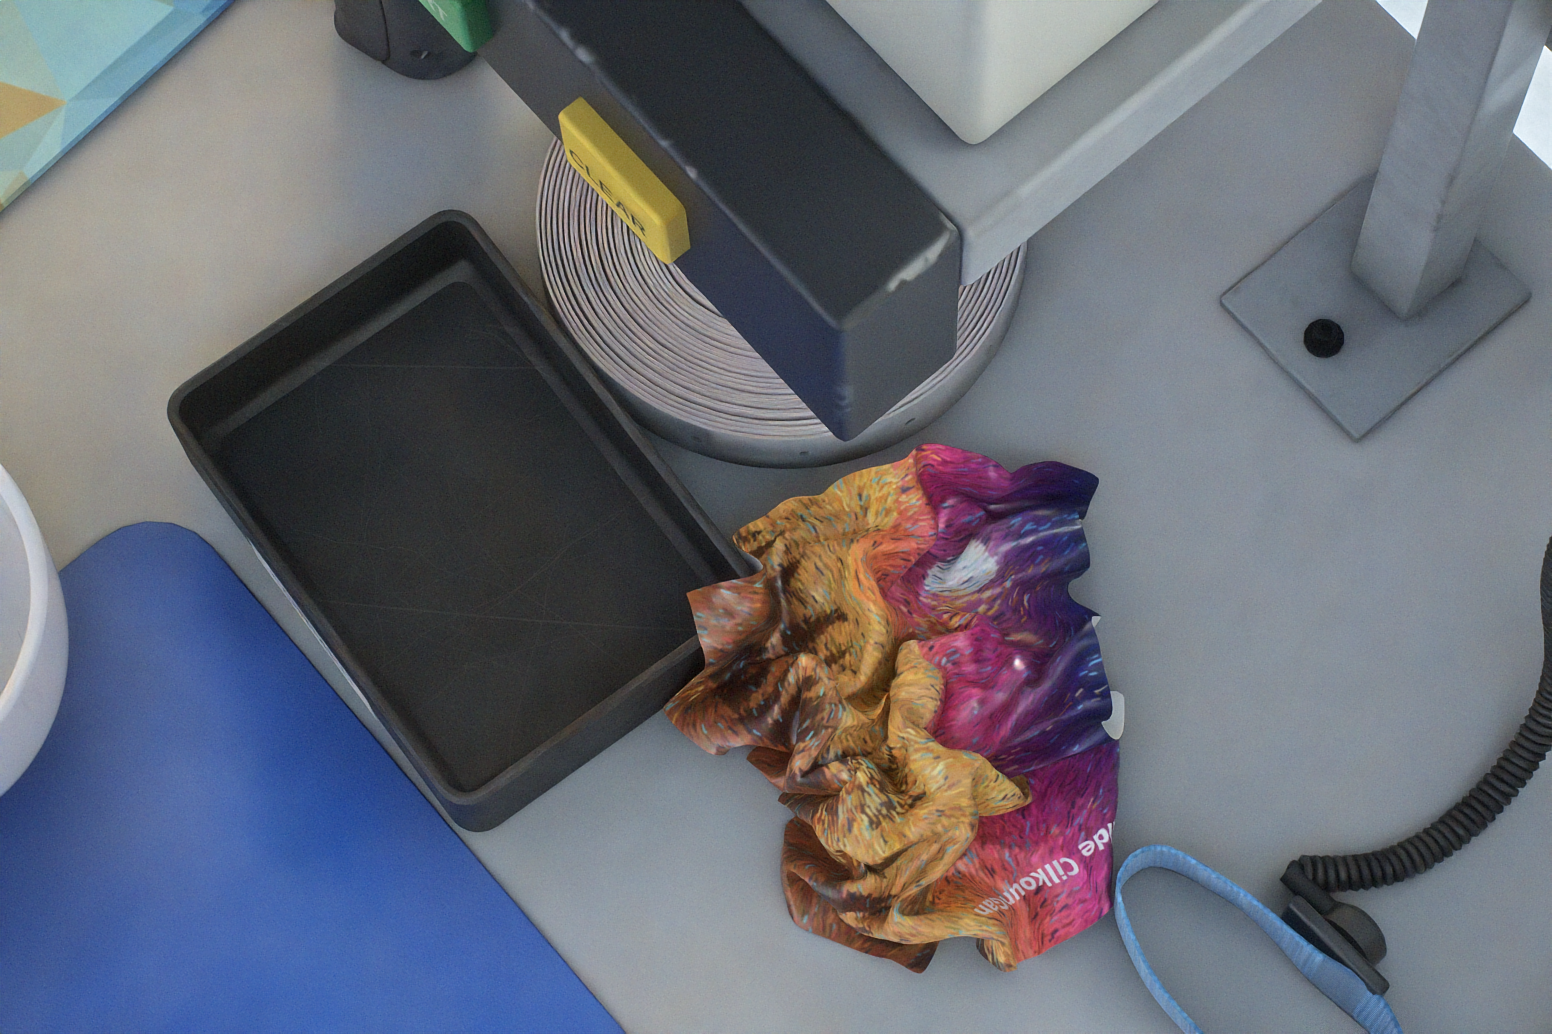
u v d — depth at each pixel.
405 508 0.892
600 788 0.869
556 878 0.862
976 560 0.876
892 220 0.541
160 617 0.886
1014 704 0.853
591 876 0.862
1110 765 0.854
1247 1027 0.844
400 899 0.860
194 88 0.938
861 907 0.847
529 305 0.881
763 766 0.860
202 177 0.929
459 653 0.878
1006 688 0.858
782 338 0.566
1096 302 0.908
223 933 0.859
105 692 0.880
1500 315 0.898
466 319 0.908
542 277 0.908
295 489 0.894
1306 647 0.875
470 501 0.892
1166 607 0.879
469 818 0.851
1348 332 0.898
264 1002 0.853
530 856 0.864
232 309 0.916
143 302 0.918
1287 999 0.845
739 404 0.882
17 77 0.937
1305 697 0.870
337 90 0.936
